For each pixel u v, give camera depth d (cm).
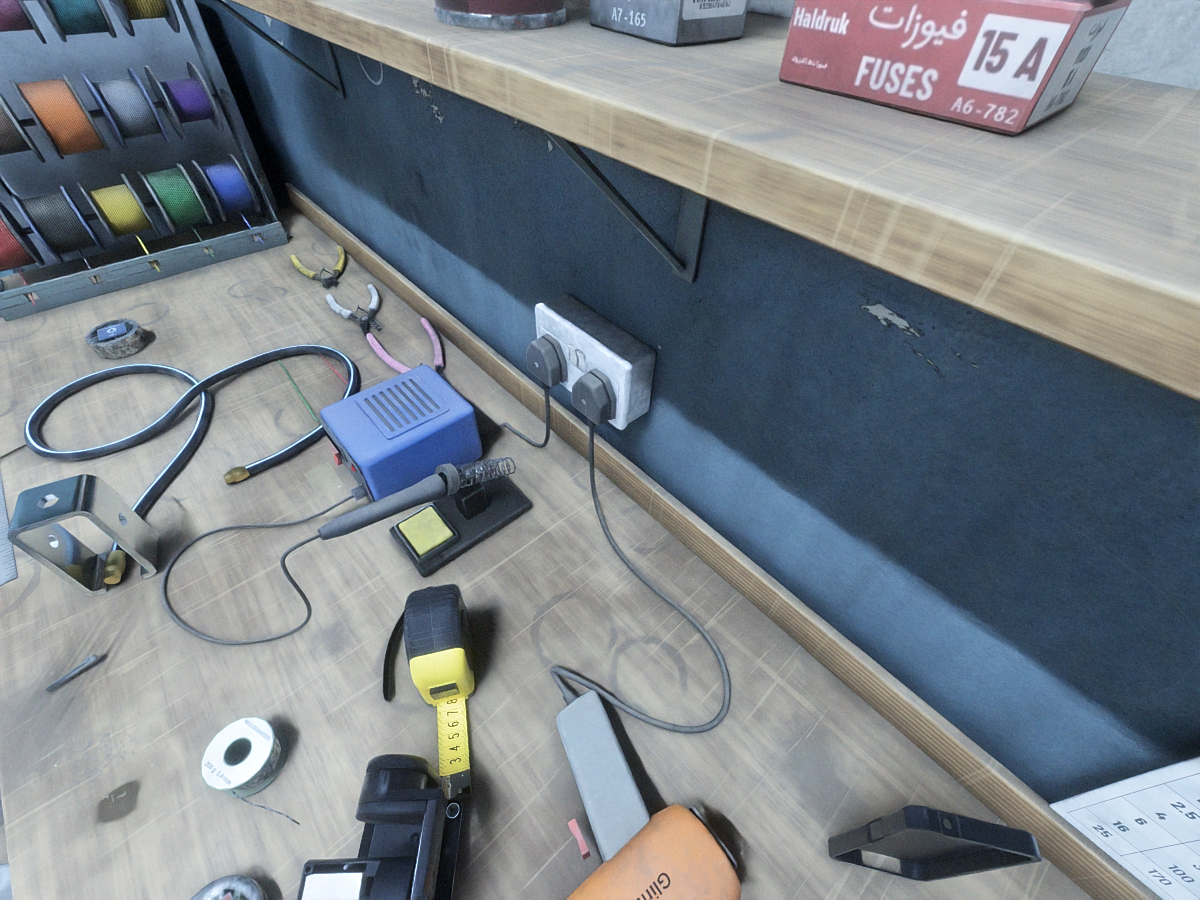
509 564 59.2
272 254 106.5
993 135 15.2
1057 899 40.6
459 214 69.6
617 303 53.5
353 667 50.9
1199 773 30.7
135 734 46.4
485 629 54.0
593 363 53.7
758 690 50.6
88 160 100.9
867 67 16.8
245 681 49.7
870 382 36.7
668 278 46.5
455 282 80.7
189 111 93.5
